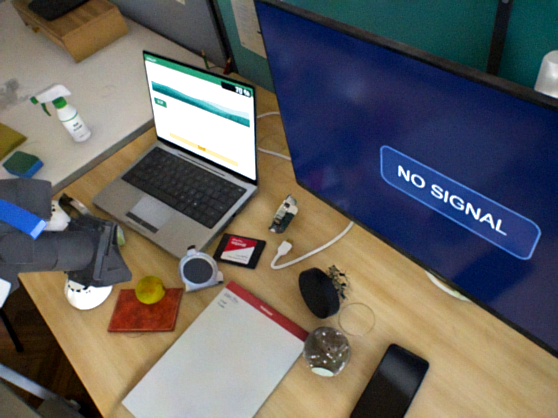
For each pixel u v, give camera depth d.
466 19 0.723
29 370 1.744
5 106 1.556
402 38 0.846
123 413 0.810
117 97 1.459
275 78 0.667
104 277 0.684
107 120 1.391
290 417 0.752
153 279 0.909
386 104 0.519
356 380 0.769
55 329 0.947
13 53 1.793
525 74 0.707
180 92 1.078
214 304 0.904
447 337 0.784
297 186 1.063
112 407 0.821
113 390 0.840
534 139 0.400
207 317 0.889
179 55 1.545
